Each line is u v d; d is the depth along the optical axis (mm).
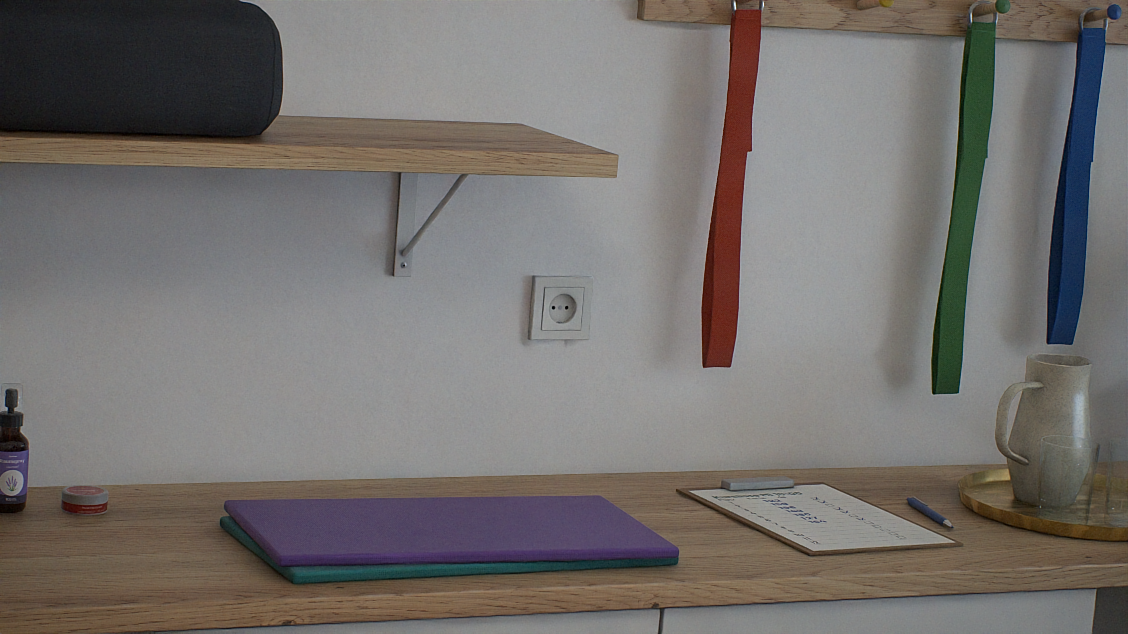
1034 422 3625
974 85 3727
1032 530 3520
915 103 3758
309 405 3483
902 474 3786
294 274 3441
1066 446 3616
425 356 3535
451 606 3027
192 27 3036
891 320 3808
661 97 3600
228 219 3392
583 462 3656
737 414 3738
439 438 3565
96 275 3338
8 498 3194
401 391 3530
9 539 3092
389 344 3511
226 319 3416
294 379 3468
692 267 3667
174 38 3023
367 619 2989
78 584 2937
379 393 3518
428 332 3530
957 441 3891
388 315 3503
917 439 3863
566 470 3648
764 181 3686
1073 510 3503
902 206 3780
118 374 3373
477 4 3471
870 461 3839
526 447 3618
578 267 3599
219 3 3103
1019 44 3807
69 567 2999
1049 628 3378
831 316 3768
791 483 3626
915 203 3788
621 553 3156
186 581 2981
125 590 2928
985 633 3341
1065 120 3861
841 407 3802
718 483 3644
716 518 3452
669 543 3197
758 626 3208
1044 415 3618
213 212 3383
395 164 3145
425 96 3467
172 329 3390
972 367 3877
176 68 3025
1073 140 3808
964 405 3884
